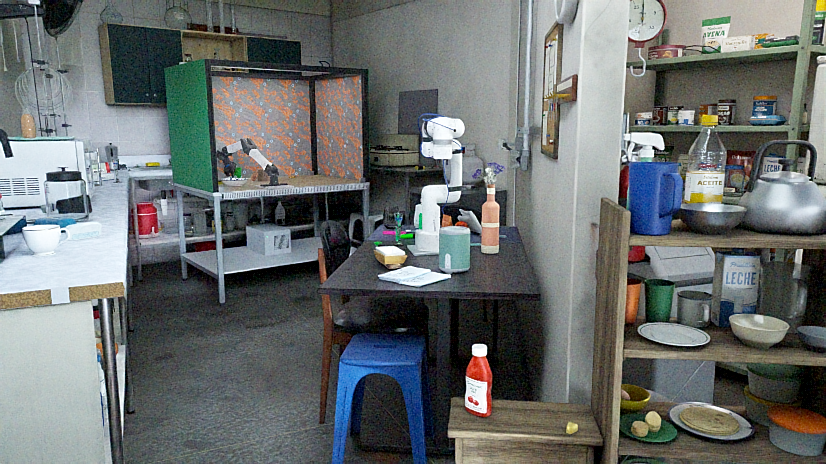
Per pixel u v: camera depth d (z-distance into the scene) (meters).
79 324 1.483
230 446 2.464
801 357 1.408
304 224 5.865
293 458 2.372
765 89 3.130
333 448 2.213
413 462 2.339
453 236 2.267
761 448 1.495
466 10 4.798
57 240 1.803
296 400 2.863
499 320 4.010
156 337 3.721
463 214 3.168
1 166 2.695
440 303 2.268
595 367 1.698
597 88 1.635
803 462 1.450
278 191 4.457
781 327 1.471
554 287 2.094
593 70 1.628
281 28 6.122
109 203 2.962
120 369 2.420
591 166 1.671
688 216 1.431
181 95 4.511
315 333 3.772
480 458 1.622
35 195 2.762
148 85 5.158
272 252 4.956
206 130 4.156
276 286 4.866
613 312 1.480
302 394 2.926
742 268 1.576
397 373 2.161
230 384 3.044
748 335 1.437
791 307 2.572
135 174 4.864
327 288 2.103
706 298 1.639
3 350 1.427
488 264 2.451
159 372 3.199
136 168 5.217
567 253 1.796
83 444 1.530
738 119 3.248
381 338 2.386
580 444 1.574
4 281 1.506
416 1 5.280
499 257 2.578
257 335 3.742
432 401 2.848
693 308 1.591
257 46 5.671
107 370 1.556
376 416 2.703
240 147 4.690
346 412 2.195
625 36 1.606
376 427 2.606
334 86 5.246
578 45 1.662
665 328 1.566
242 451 2.426
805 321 1.607
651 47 3.282
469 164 4.581
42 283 1.484
